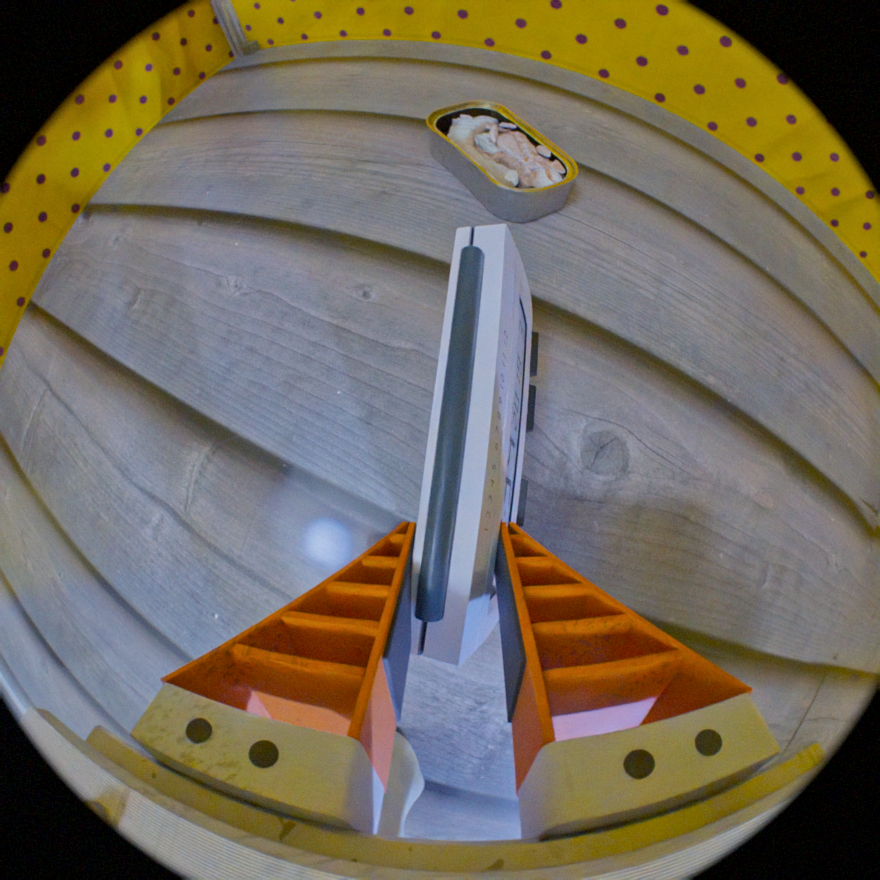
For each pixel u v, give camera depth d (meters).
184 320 0.177
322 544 0.157
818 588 0.140
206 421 0.167
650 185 0.184
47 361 0.182
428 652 0.078
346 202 0.185
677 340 0.166
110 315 0.183
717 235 0.178
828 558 0.142
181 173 0.203
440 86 0.206
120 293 0.185
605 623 0.056
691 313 0.169
